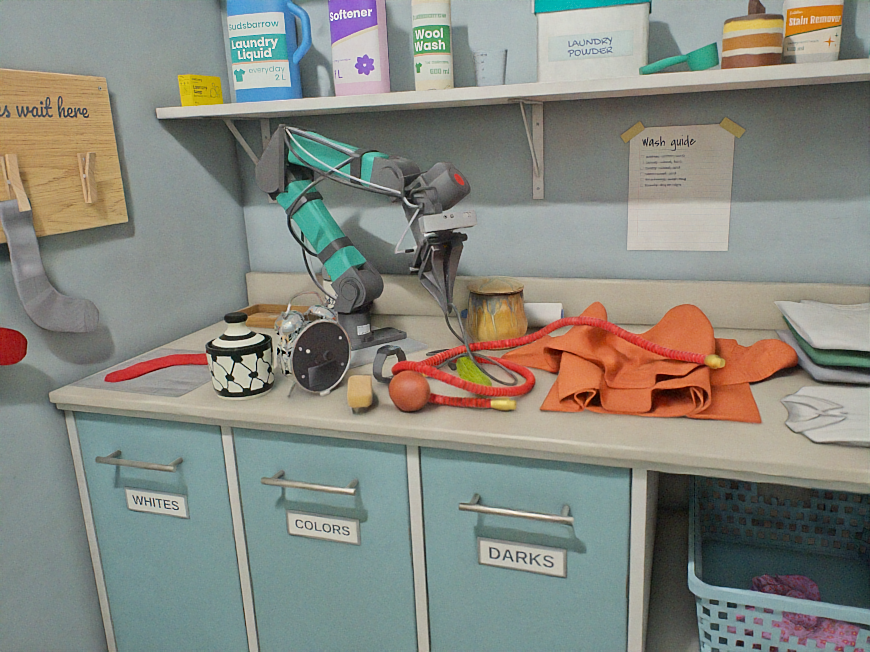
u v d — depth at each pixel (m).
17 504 1.182
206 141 1.596
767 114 1.325
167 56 1.469
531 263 1.541
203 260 1.604
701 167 1.382
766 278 1.397
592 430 0.966
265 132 1.662
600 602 1.009
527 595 1.045
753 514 1.392
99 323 1.328
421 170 1.568
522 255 1.543
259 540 1.187
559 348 1.138
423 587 1.102
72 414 1.252
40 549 1.228
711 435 0.934
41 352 1.212
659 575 1.326
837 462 0.846
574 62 1.216
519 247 1.541
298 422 1.068
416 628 1.131
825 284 1.350
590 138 1.436
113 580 1.327
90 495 1.290
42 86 1.174
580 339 1.133
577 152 1.451
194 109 1.405
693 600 1.253
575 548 1.000
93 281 1.310
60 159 1.212
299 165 1.368
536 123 1.458
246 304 1.767
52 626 1.260
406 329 1.518
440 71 1.321
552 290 1.509
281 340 1.129
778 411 1.001
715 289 1.402
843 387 1.080
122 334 1.383
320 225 1.331
